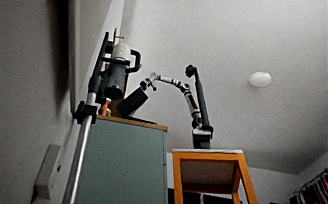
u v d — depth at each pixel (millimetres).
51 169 471
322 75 3084
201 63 3182
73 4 374
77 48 448
